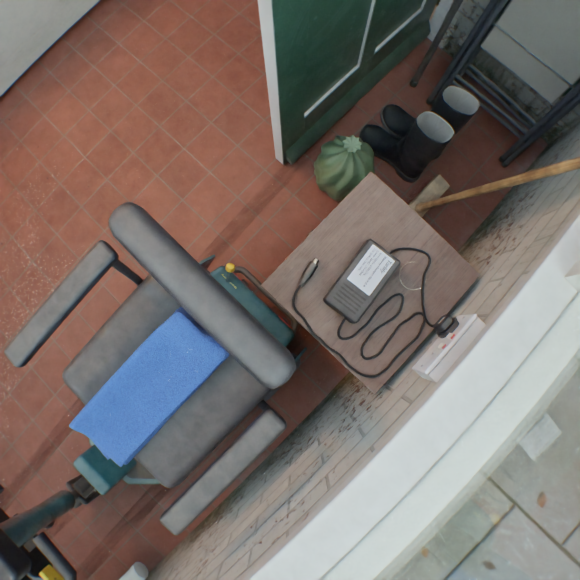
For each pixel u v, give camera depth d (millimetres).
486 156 1545
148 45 1596
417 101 1564
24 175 1558
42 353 1501
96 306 1513
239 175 1546
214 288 591
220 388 928
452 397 605
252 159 1550
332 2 890
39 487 1461
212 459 1466
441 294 925
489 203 1530
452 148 1548
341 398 1252
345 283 870
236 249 1524
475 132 1553
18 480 1463
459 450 598
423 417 603
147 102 1575
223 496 1455
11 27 1369
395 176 1540
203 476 740
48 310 764
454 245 1518
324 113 1438
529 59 1160
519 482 1449
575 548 1423
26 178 1557
